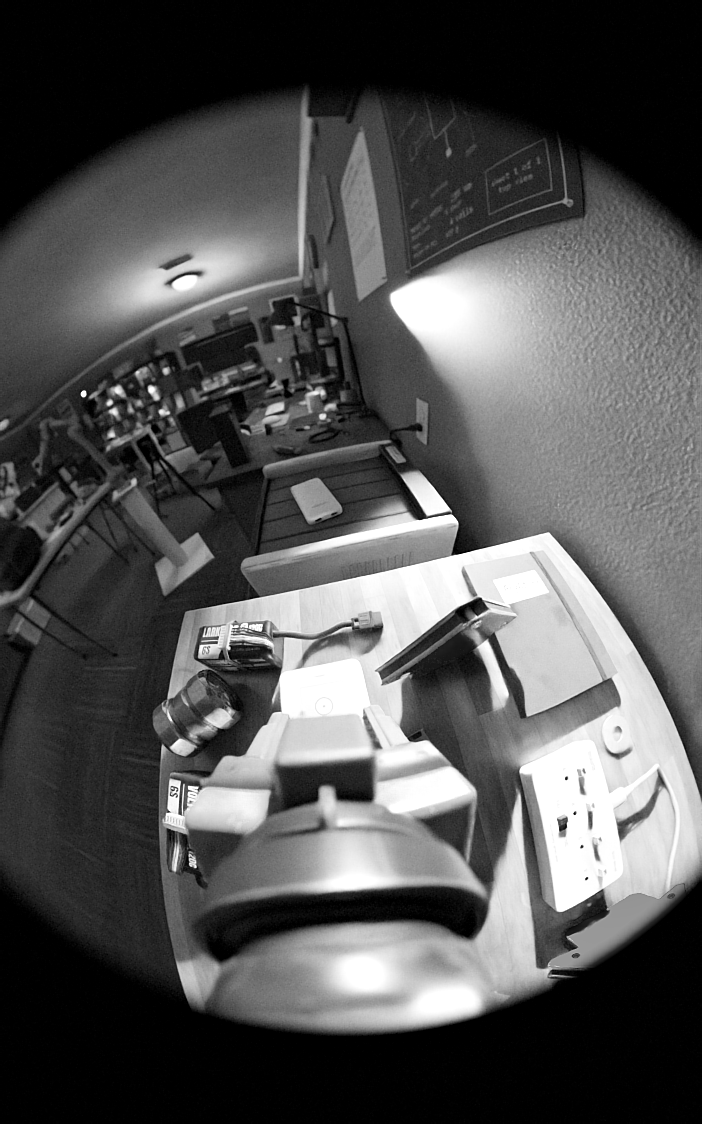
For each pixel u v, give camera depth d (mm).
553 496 242
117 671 1059
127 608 1396
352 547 340
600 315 91
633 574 148
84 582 1710
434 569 240
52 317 712
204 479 2507
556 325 140
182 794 98
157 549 1814
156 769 705
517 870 62
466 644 151
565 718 124
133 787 627
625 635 147
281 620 225
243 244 1181
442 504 370
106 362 2580
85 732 781
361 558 358
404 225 236
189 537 1839
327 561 351
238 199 551
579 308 105
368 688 173
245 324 2897
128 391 2893
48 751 645
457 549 568
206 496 2291
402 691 168
